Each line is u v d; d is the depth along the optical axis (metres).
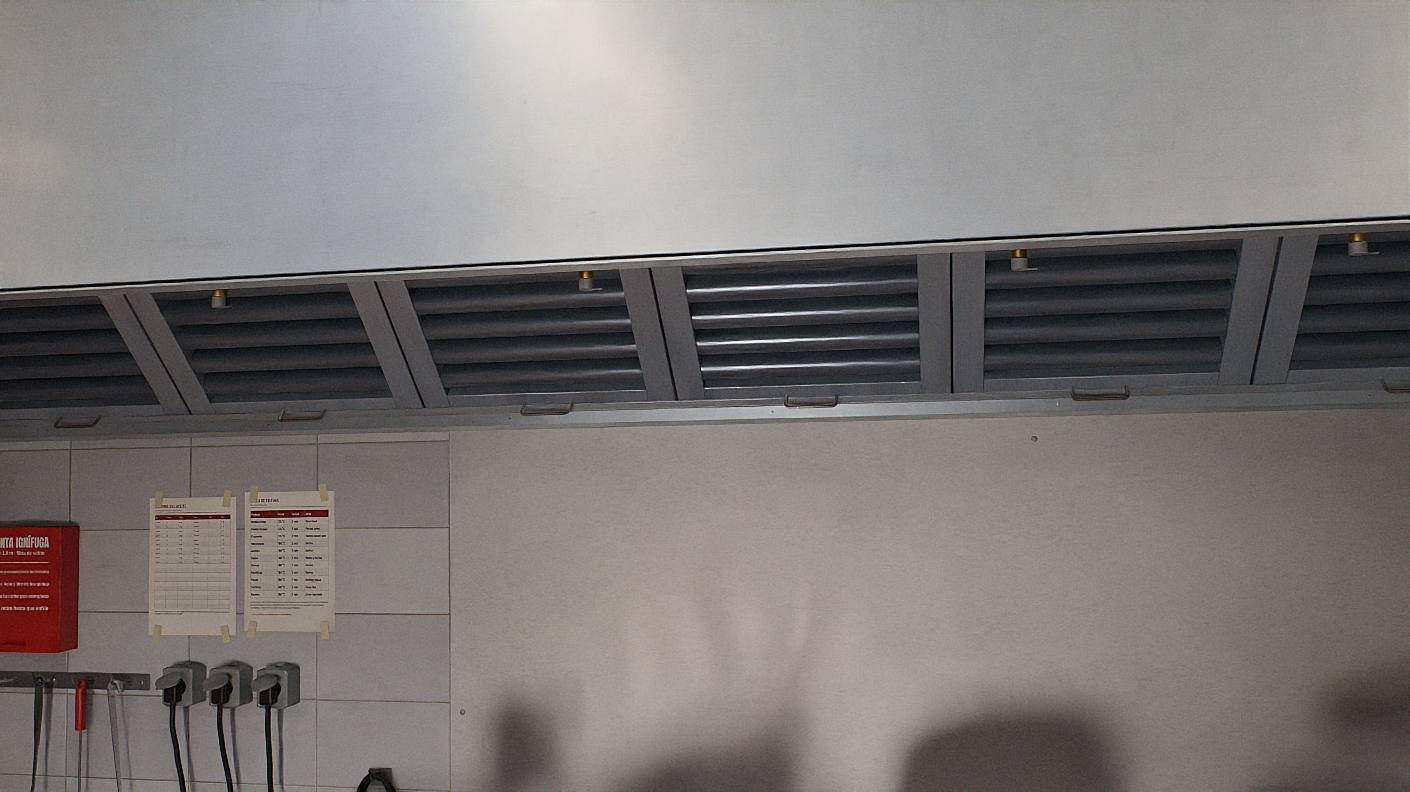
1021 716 2.246
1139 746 2.204
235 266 1.392
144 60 1.432
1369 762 2.129
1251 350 1.960
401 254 1.354
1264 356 1.965
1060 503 2.256
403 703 2.480
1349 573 2.155
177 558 2.596
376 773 2.441
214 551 2.580
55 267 1.438
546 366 2.197
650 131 1.308
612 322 2.090
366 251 1.362
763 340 2.079
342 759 2.497
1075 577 2.243
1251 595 2.183
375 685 2.493
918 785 2.273
